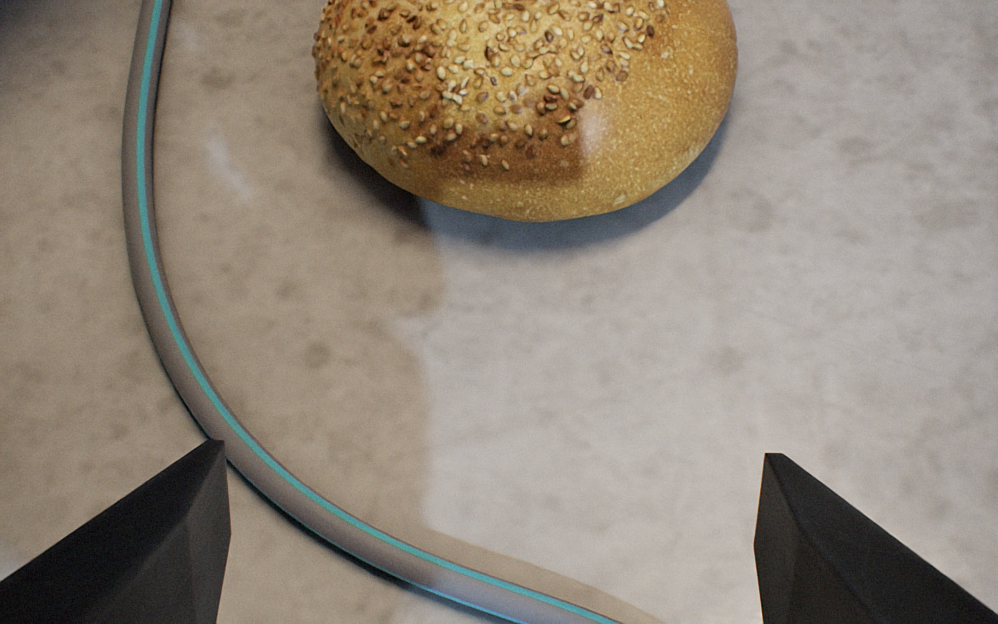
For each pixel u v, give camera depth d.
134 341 0.253
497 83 0.239
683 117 0.247
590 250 0.256
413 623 0.220
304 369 0.247
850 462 0.229
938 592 0.099
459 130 0.242
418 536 0.228
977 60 0.274
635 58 0.242
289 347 0.250
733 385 0.239
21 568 0.100
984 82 0.271
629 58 0.242
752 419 0.235
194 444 0.240
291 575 0.226
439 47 0.242
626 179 0.246
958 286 0.246
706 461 0.231
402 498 0.232
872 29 0.280
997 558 0.218
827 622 0.104
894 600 0.098
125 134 0.273
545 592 0.221
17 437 0.244
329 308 0.254
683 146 0.250
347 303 0.254
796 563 0.110
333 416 0.241
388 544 0.221
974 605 0.097
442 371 0.244
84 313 0.257
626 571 0.222
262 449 0.233
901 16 0.282
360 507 0.231
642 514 0.227
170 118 0.282
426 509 0.230
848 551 0.105
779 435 0.233
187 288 0.258
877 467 0.228
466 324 0.249
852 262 0.250
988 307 0.243
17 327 0.256
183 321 0.254
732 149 0.266
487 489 0.231
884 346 0.240
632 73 0.242
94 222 0.269
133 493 0.113
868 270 0.249
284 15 0.295
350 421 0.240
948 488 0.225
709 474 0.230
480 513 0.229
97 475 0.238
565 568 0.223
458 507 0.230
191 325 0.254
